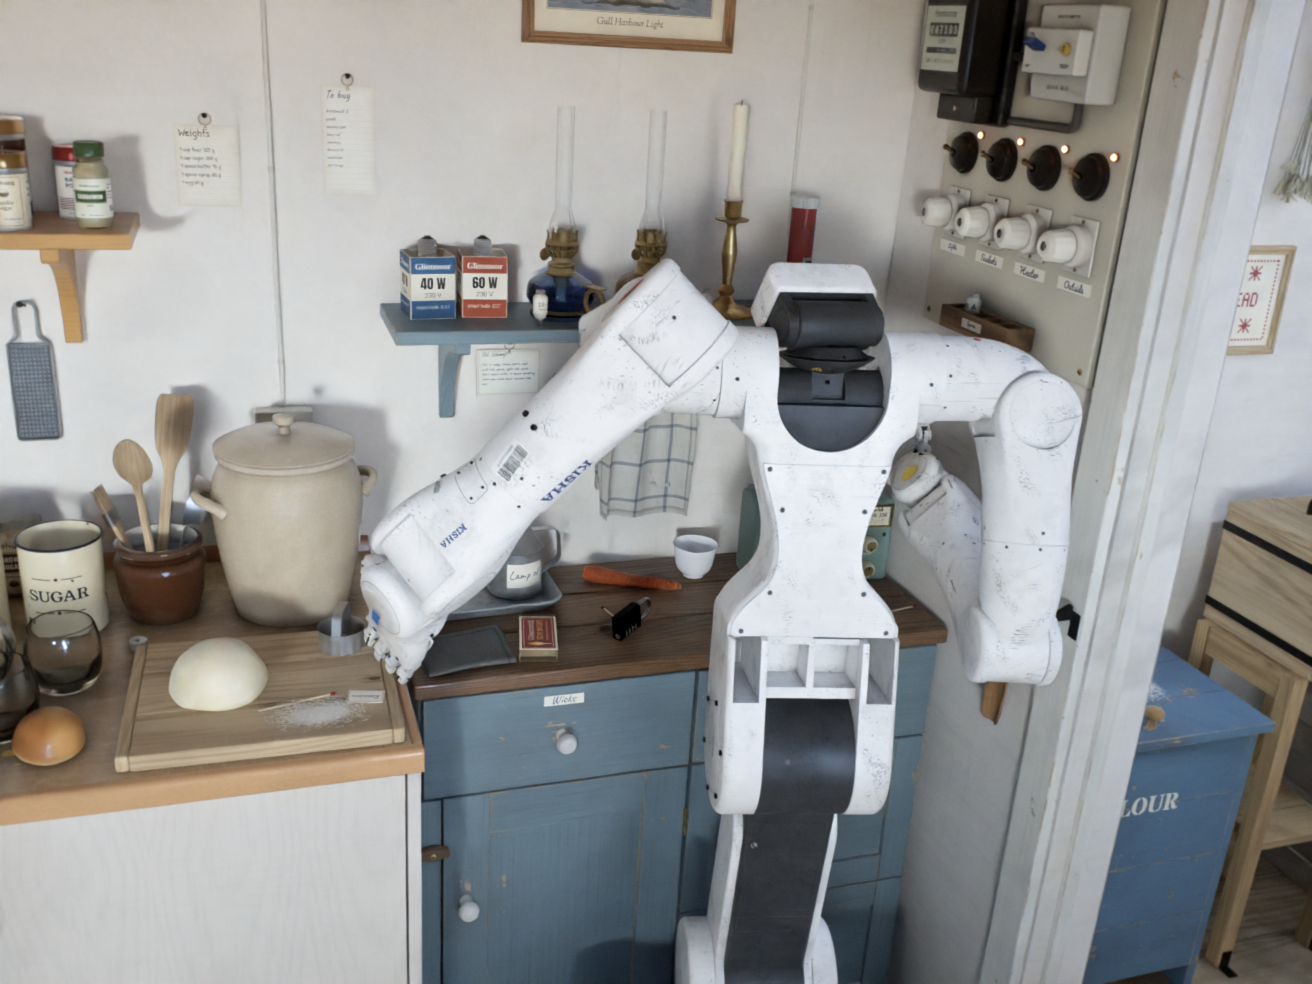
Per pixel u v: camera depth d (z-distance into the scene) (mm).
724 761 1385
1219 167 1436
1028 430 1333
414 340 1698
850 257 2072
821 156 1993
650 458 2029
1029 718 1796
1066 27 1531
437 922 1852
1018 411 1331
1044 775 1733
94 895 1397
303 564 1663
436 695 1710
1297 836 2406
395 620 1141
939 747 2038
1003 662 1354
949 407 1342
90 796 1332
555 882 1904
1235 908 2423
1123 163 1512
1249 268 2327
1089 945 1871
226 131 1703
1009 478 1330
